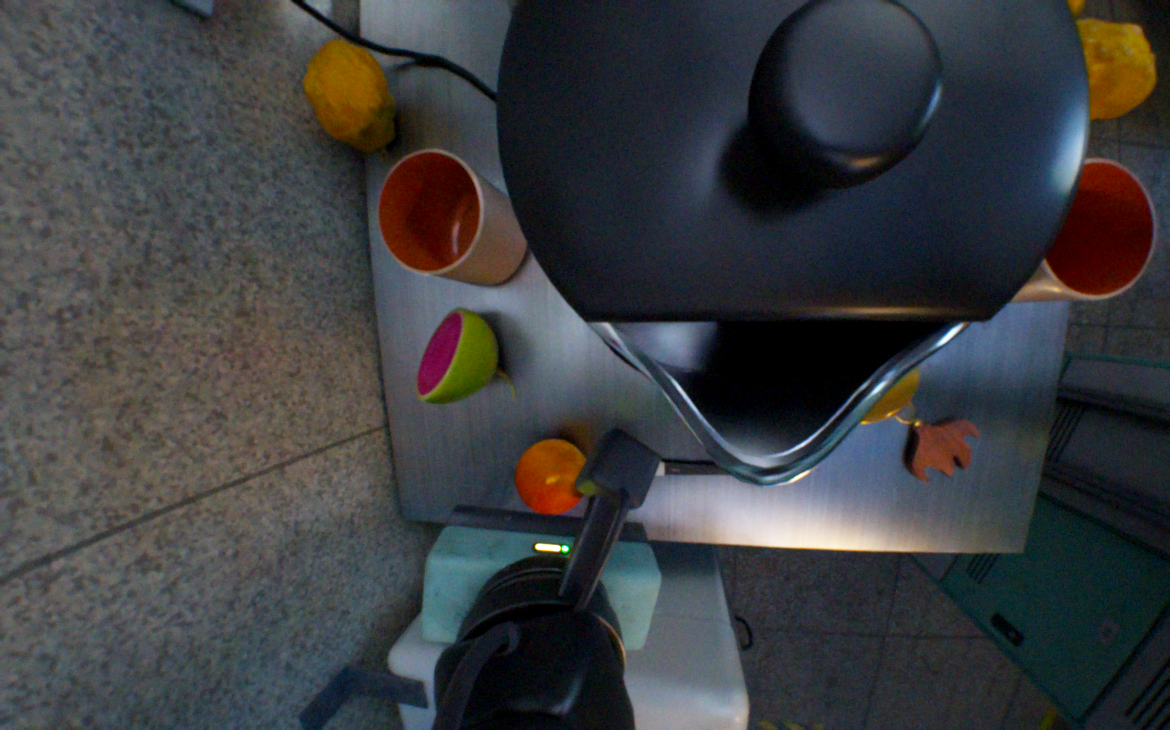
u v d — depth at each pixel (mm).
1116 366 494
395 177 216
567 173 63
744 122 56
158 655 165
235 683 204
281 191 239
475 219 288
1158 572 367
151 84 154
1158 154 841
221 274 204
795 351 153
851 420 72
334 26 238
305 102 249
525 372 305
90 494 143
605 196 63
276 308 241
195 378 192
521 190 68
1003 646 524
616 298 68
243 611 214
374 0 268
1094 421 506
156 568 169
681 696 256
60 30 111
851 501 284
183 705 173
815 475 285
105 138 139
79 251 136
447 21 263
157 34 150
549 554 163
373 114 245
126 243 155
